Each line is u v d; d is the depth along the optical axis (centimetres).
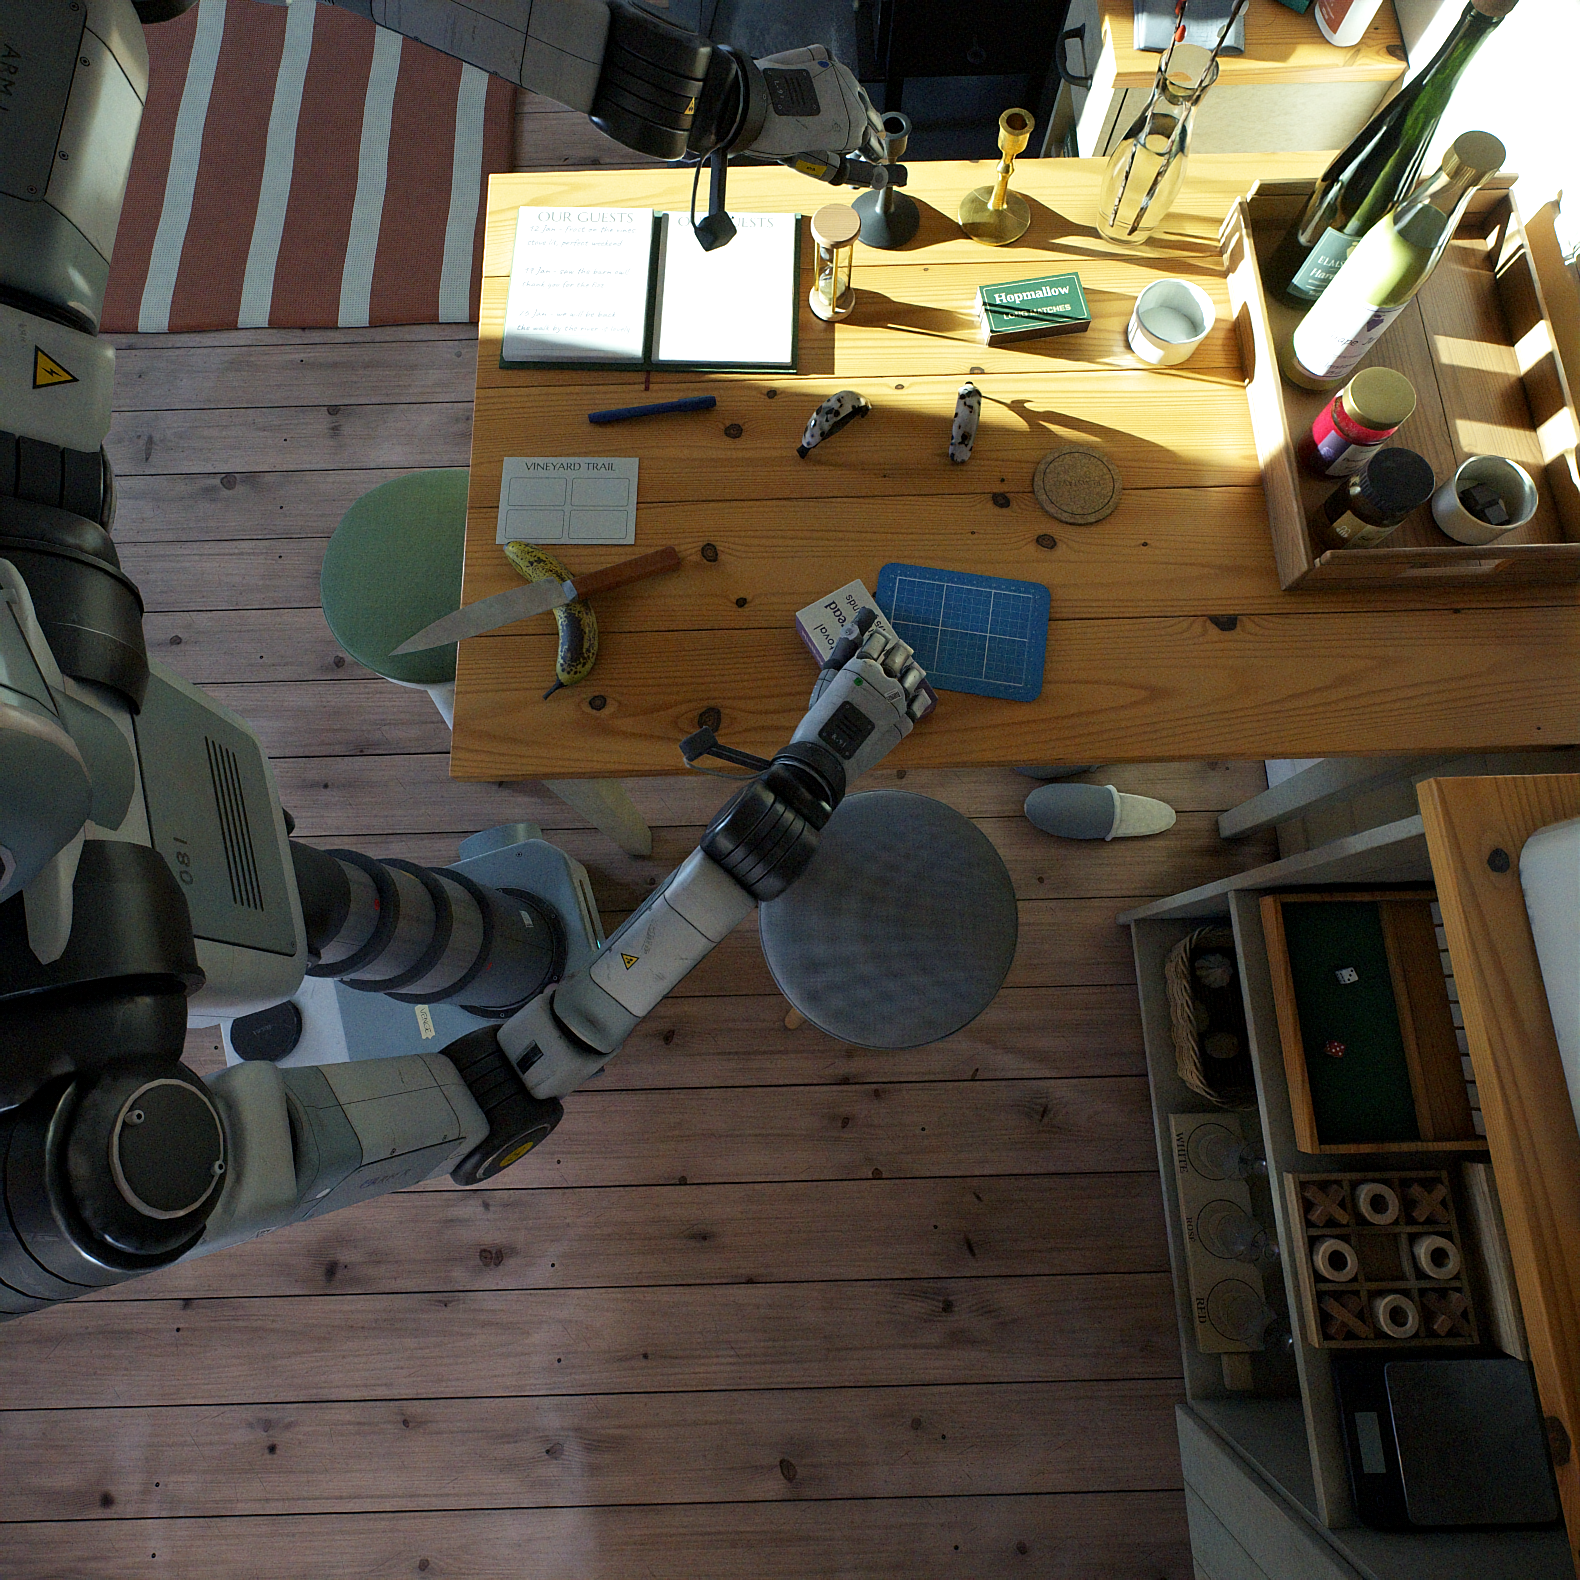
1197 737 93.5
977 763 93.8
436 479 130.9
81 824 35.1
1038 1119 155.1
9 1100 40.2
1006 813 168.3
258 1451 143.7
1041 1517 140.7
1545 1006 72.1
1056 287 104.8
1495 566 94.8
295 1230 151.6
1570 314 102.2
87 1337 147.9
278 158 206.6
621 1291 149.0
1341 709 94.1
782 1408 144.7
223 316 195.7
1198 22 127.7
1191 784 169.4
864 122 71.1
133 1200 40.7
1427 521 98.5
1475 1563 94.8
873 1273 149.4
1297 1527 104.4
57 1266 39.3
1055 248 108.6
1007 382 104.1
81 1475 143.1
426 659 124.1
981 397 98.6
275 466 187.5
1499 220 105.3
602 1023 73.3
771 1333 147.3
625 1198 152.5
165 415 190.7
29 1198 38.7
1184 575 98.0
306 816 169.1
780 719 94.3
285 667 176.5
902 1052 158.0
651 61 59.1
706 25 215.3
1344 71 127.4
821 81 69.4
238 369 193.3
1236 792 169.0
